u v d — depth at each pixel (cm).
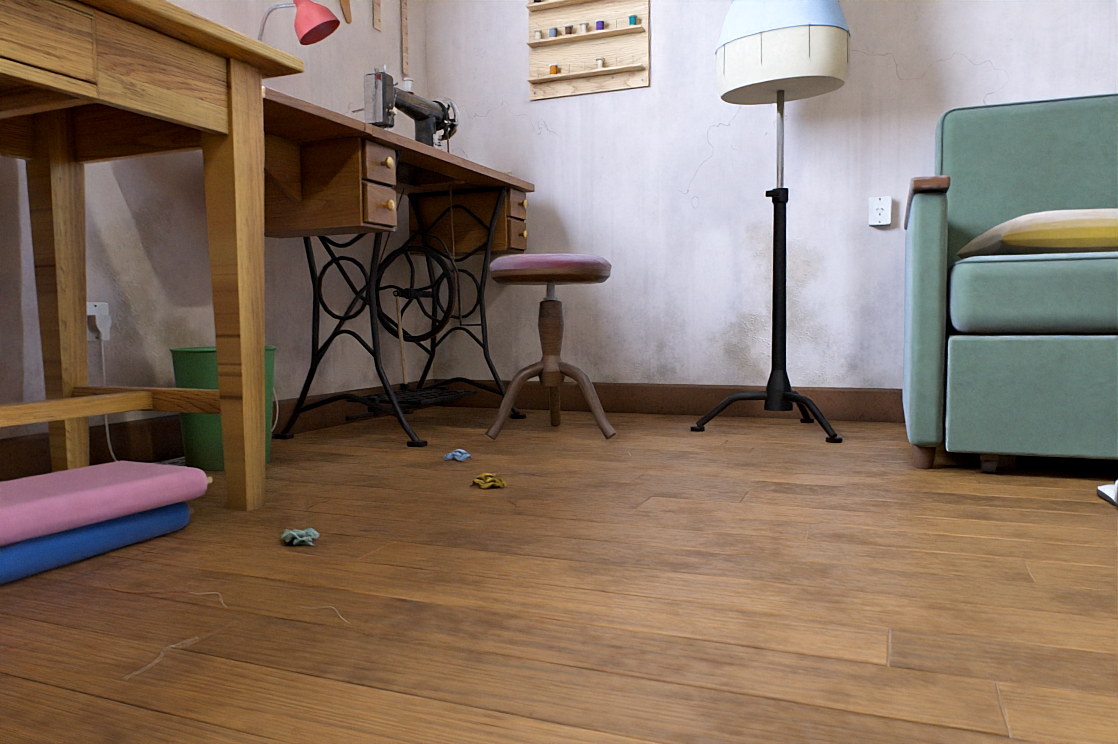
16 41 96.5
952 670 71.1
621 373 269.1
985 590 91.7
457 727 62.2
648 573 99.4
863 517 125.7
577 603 89.1
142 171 179.7
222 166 129.3
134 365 178.8
